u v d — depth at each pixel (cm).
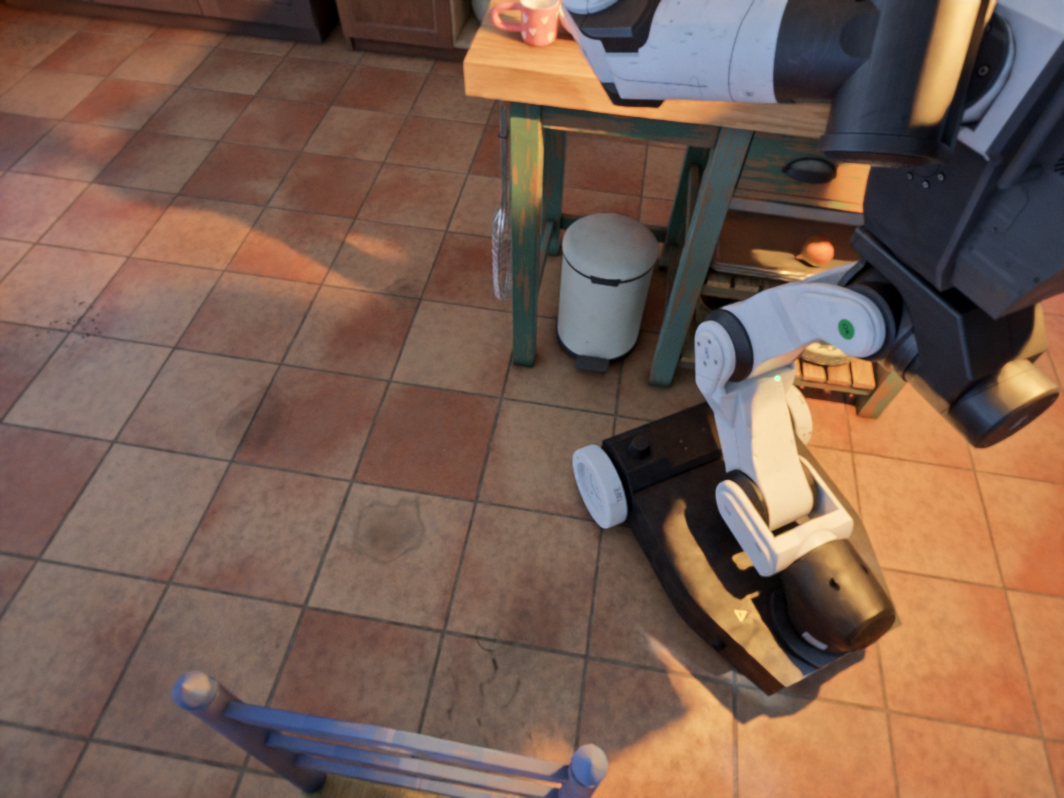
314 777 84.5
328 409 176.8
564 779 55.9
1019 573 156.3
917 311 78.0
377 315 197.1
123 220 217.8
